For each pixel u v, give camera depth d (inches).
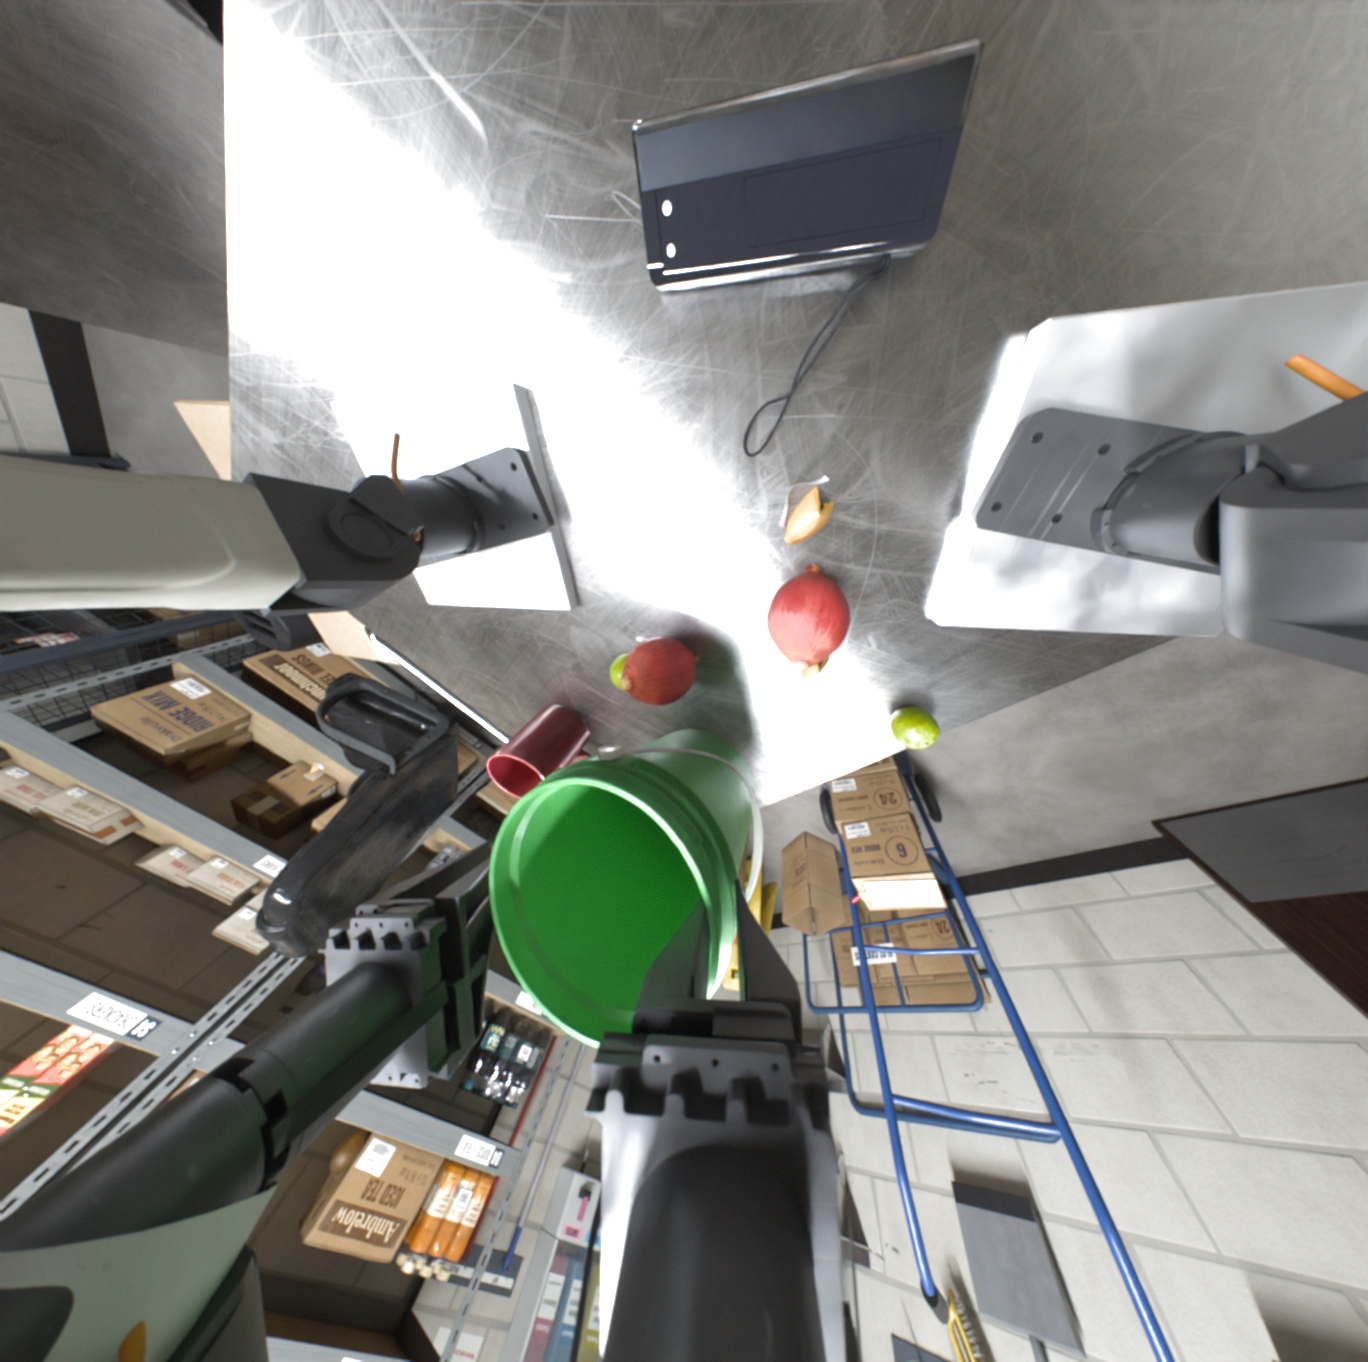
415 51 7.36
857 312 8.00
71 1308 3.73
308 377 11.40
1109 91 5.98
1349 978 35.42
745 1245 3.16
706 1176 3.58
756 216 6.86
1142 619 9.45
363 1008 6.71
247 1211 4.98
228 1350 4.52
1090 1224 37.89
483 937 9.40
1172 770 48.42
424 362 10.44
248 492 6.60
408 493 9.55
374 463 11.81
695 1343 2.67
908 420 8.80
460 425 10.55
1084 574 9.19
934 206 6.38
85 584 5.21
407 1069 7.26
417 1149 44.86
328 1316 42.01
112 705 45.76
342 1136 49.23
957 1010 48.33
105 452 58.15
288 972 43.78
